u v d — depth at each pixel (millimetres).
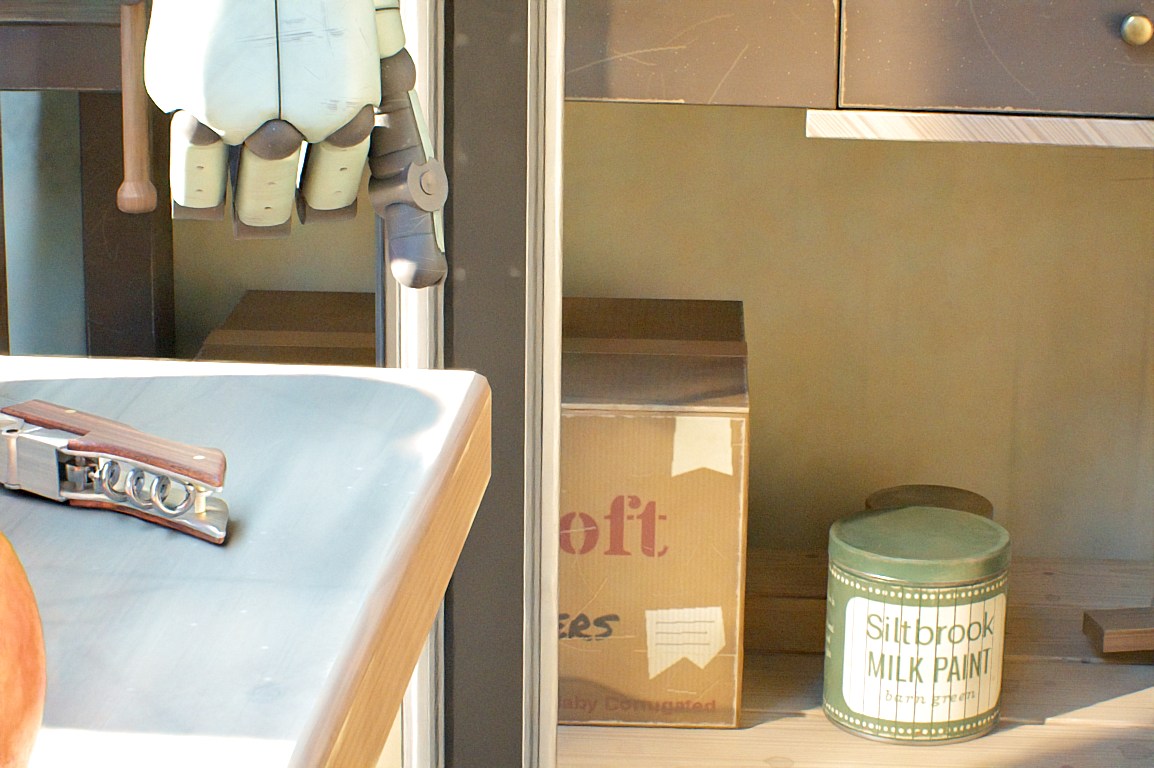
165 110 739
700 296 2470
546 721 1417
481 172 1333
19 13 1675
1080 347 2454
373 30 749
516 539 1386
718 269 2463
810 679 2156
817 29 1790
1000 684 2055
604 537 2012
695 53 1801
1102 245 2428
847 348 2472
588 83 1812
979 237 2436
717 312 2284
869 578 2002
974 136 1800
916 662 2003
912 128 1802
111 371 726
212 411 688
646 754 2002
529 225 1344
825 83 1799
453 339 1352
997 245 2436
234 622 534
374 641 535
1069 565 2443
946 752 2010
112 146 2384
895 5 1782
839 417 2489
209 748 471
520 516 1384
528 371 1364
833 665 2052
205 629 530
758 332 2475
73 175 2488
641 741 2026
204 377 721
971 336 2460
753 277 2462
